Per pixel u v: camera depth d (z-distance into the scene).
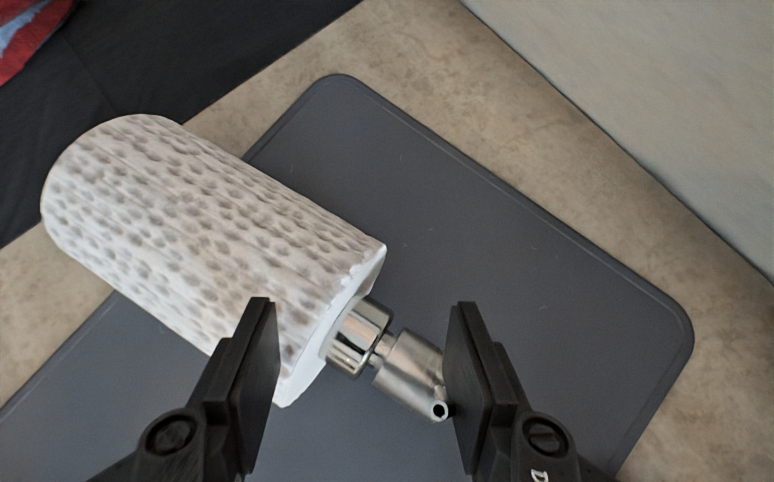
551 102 0.231
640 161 0.223
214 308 0.133
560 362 0.191
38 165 0.241
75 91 0.253
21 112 0.252
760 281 0.197
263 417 0.105
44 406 0.202
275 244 0.136
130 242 0.139
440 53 0.244
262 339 0.102
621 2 0.173
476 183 0.218
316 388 0.196
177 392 0.199
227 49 0.254
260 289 0.130
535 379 0.190
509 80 0.236
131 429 0.196
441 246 0.210
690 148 0.192
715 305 0.196
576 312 0.197
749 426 0.181
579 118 0.227
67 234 0.150
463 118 0.232
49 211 0.150
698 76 0.166
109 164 0.146
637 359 0.190
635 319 0.194
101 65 0.257
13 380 0.208
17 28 0.251
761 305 0.194
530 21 0.223
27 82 0.257
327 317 0.130
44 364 0.207
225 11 0.263
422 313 0.202
